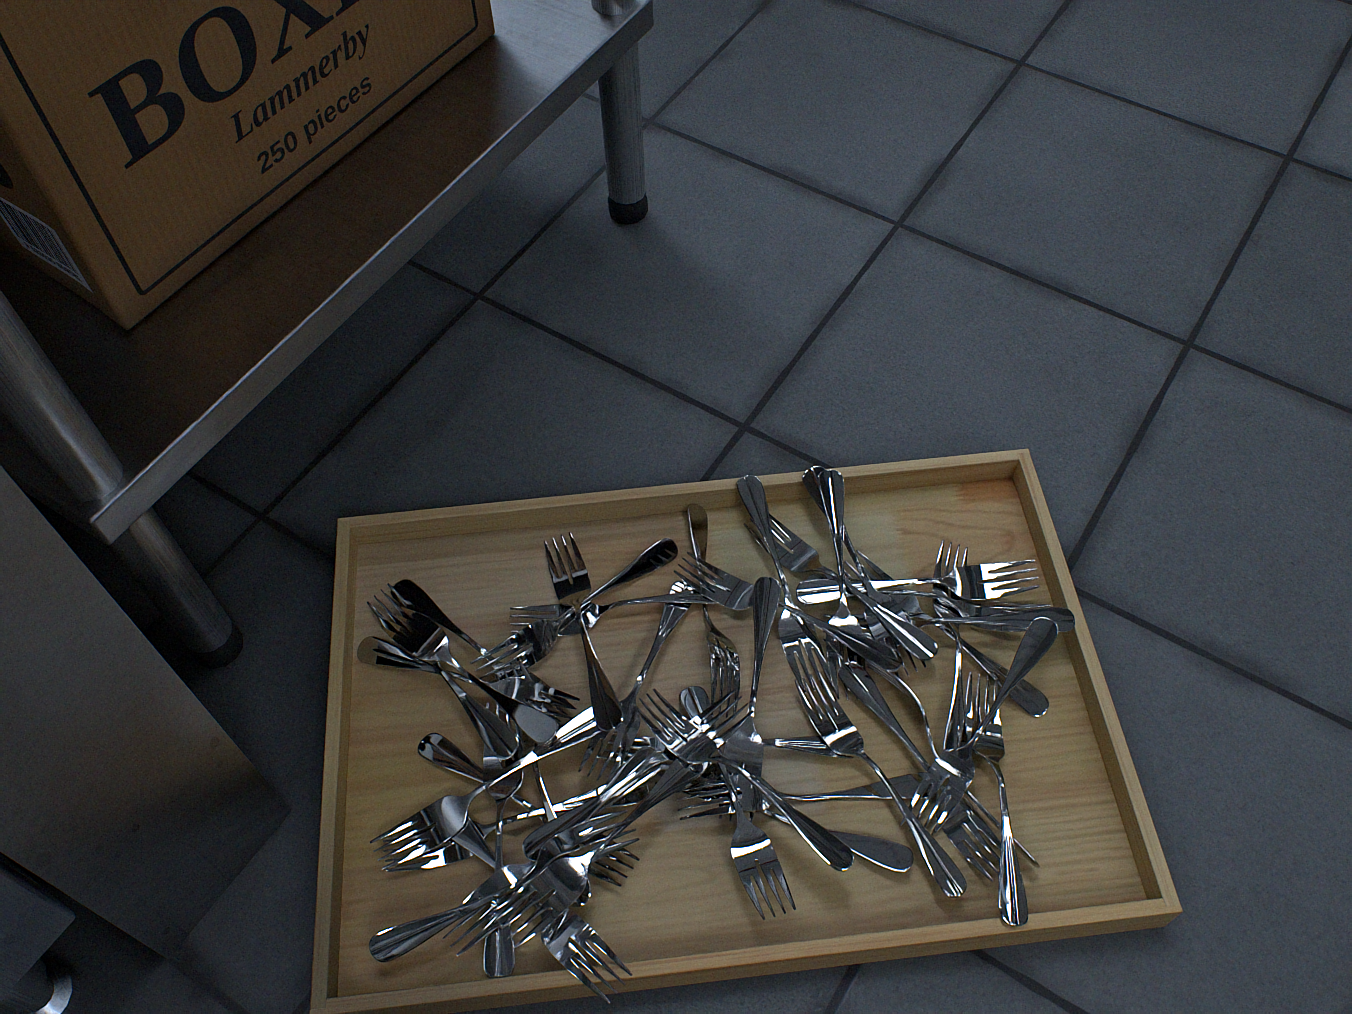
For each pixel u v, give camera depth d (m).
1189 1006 0.803
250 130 0.831
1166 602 0.971
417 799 0.879
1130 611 0.967
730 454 1.059
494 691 0.889
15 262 0.868
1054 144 1.276
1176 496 1.028
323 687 0.942
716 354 1.123
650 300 1.162
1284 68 1.339
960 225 1.211
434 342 1.137
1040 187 1.240
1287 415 1.073
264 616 0.977
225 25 0.771
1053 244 1.195
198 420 0.787
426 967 0.814
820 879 0.842
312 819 0.883
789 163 1.266
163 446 0.775
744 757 0.876
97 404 0.794
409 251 0.898
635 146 1.140
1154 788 0.886
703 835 0.860
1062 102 1.313
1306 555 0.993
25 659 0.586
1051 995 0.808
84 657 0.622
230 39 0.780
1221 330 1.129
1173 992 0.808
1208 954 0.821
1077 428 1.069
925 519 1.005
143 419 0.787
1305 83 1.324
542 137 1.295
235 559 1.008
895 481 1.012
